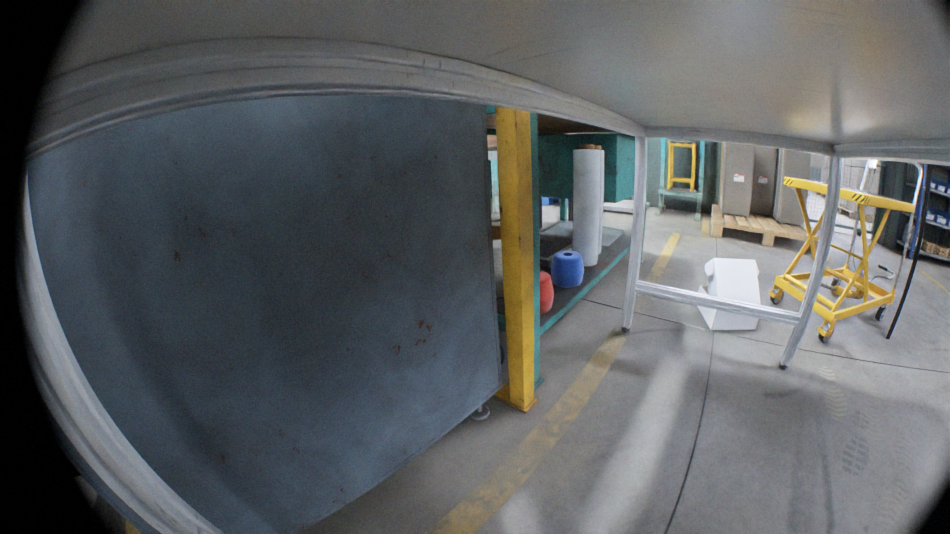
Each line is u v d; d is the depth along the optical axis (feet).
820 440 1.230
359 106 1.057
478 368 1.999
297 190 0.922
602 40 0.634
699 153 9.886
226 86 0.327
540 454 1.920
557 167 4.699
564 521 1.342
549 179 4.854
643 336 3.345
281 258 0.903
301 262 0.975
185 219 0.573
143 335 0.424
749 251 5.934
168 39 0.179
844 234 6.863
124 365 0.330
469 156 1.631
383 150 1.200
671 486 1.446
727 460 1.498
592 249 3.707
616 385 2.603
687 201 10.724
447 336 1.708
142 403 0.363
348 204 1.113
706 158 9.760
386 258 1.308
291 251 0.935
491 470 1.786
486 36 0.619
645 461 1.717
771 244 6.174
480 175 1.729
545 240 5.194
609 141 4.038
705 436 1.793
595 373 2.810
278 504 0.786
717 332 3.172
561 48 0.715
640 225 3.040
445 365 1.724
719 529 0.985
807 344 2.454
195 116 0.533
